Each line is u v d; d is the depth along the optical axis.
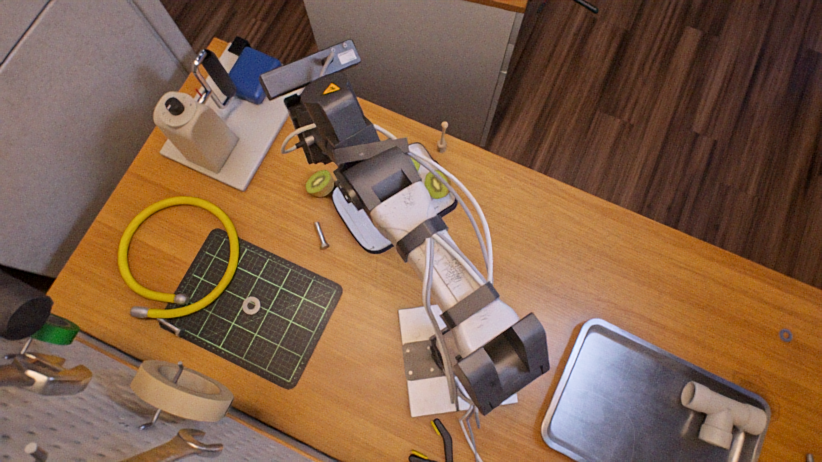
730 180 1.964
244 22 2.148
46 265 1.079
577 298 0.961
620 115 2.036
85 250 0.984
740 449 0.888
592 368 0.926
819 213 1.930
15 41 0.821
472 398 0.541
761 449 0.892
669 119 2.031
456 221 1.000
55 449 0.398
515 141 2.006
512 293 0.963
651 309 0.955
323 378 0.923
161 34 1.115
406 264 0.978
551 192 1.016
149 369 0.561
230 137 0.991
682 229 1.913
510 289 0.965
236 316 0.948
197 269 0.971
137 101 1.126
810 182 1.962
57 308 0.955
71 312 0.953
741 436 0.896
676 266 0.977
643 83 2.073
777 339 0.941
